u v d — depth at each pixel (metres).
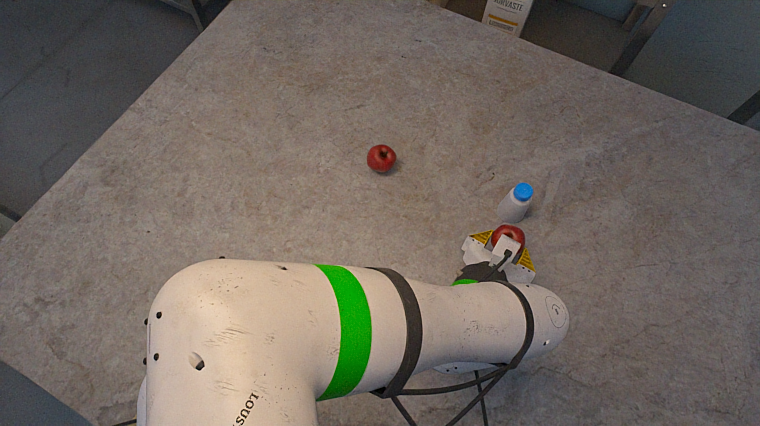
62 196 1.070
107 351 0.926
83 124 2.089
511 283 0.623
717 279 1.004
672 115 1.188
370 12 1.331
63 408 1.594
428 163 1.119
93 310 0.960
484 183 1.097
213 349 0.321
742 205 1.080
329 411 0.883
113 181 1.088
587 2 1.731
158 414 0.315
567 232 1.046
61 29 2.329
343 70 1.239
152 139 1.139
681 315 0.970
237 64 1.243
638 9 1.612
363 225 1.048
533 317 0.578
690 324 0.962
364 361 0.400
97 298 0.971
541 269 1.009
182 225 1.043
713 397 0.903
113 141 1.135
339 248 1.024
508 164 1.120
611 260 1.019
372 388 0.433
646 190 1.094
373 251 1.022
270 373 0.327
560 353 0.934
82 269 0.997
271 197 1.075
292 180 1.095
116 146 1.129
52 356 0.921
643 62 1.816
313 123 1.165
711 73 1.719
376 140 1.145
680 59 1.734
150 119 1.164
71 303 0.966
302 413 0.335
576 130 1.165
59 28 2.331
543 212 1.067
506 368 0.577
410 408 0.887
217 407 0.306
